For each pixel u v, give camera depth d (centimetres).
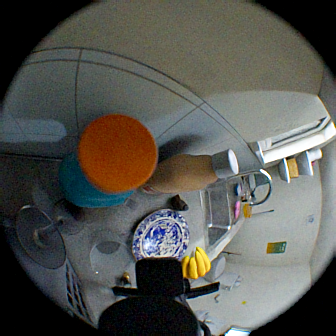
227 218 72.3
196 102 11.9
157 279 5.9
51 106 5.6
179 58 6.4
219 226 74.3
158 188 25.2
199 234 45.8
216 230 69.8
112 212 26.0
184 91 10.1
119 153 5.3
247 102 12.0
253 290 49.0
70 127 10.8
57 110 6.7
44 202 12.3
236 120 17.0
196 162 19.7
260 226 134.1
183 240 36.9
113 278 16.6
